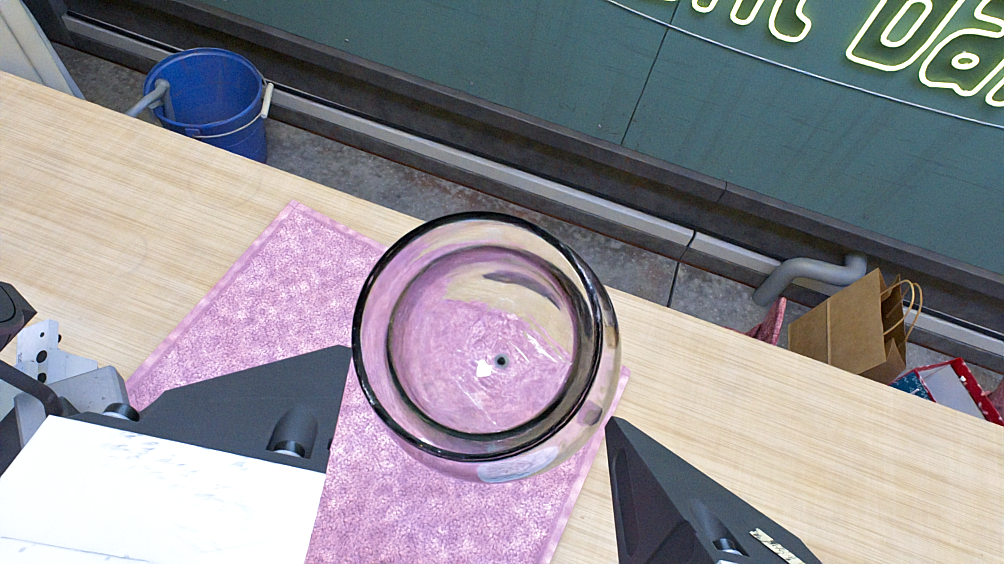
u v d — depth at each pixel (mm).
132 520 91
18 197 528
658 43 1113
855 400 530
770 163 1239
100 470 95
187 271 513
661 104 1211
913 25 950
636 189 1426
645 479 159
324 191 569
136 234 524
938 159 1119
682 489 154
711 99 1168
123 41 1541
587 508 458
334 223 549
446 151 1483
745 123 1185
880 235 1290
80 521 88
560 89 1259
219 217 542
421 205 1507
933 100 1038
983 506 497
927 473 505
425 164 1540
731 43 1070
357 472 447
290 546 96
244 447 110
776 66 1077
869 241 1289
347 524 429
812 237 1372
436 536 432
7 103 574
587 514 456
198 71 1410
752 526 147
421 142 1487
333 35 1336
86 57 1608
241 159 575
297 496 103
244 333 488
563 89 1256
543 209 1532
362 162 1550
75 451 96
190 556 90
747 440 500
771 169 1249
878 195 1218
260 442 113
